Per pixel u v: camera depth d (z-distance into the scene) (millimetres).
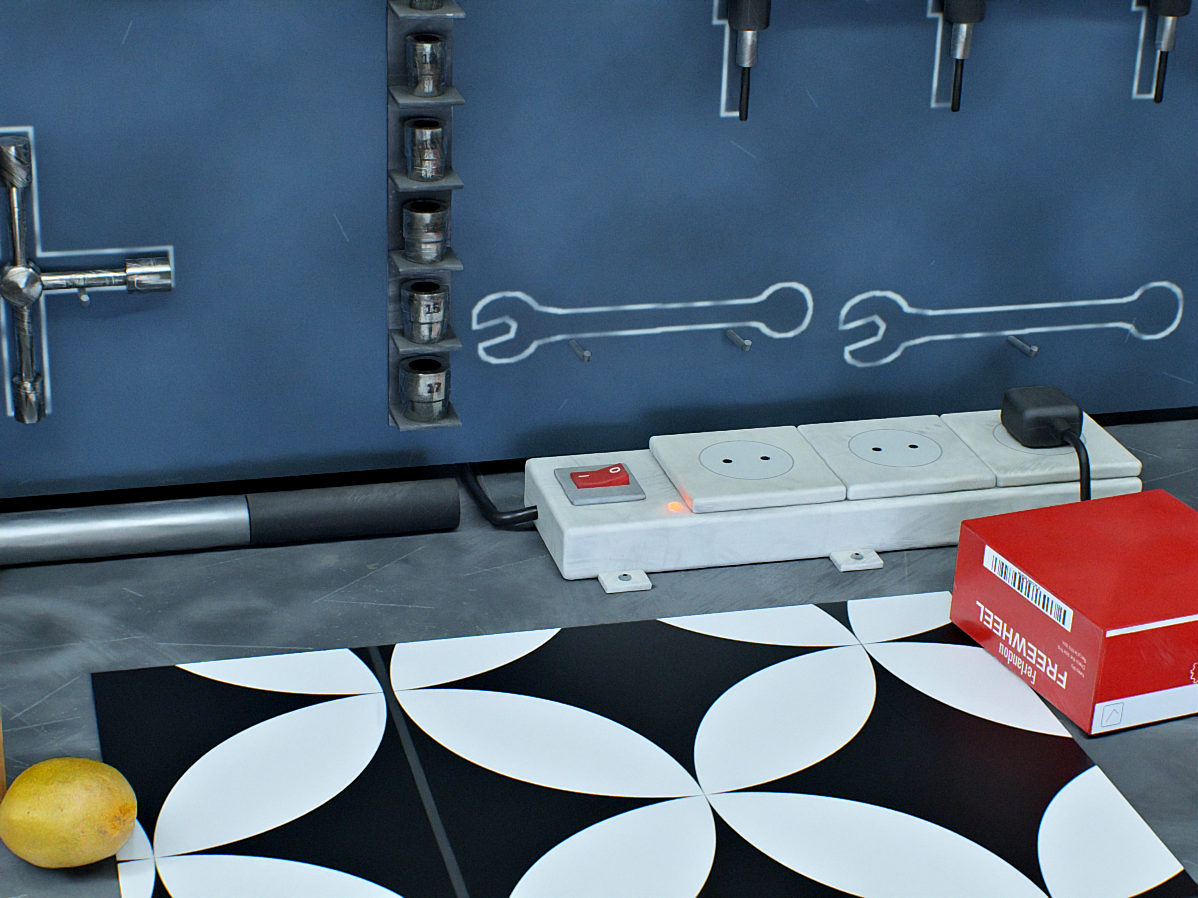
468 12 1220
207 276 1241
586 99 1255
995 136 1325
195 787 1028
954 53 1277
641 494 1239
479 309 1287
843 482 1251
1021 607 1127
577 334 1308
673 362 1330
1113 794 1046
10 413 1244
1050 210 1352
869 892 972
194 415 1270
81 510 1279
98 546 1215
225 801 1019
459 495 1311
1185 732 1101
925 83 1301
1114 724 1093
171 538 1224
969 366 1379
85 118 1192
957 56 1277
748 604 1204
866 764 1063
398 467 1313
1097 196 1356
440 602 1195
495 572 1227
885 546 1259
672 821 1015
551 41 1238
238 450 1285
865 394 1369
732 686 1123
